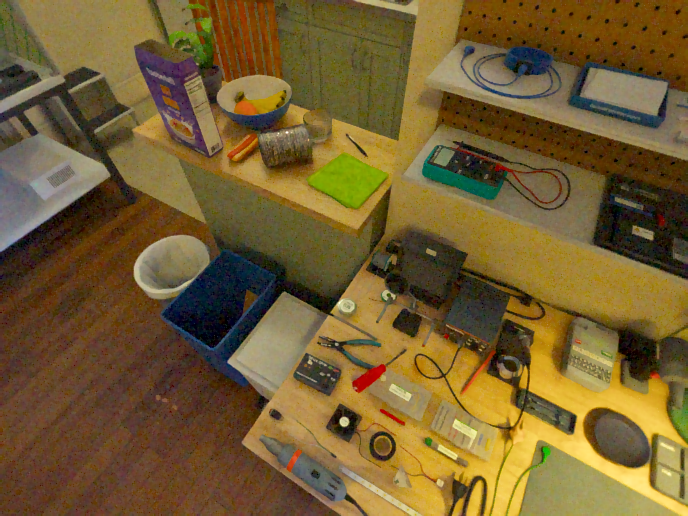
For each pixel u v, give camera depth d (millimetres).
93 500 1377
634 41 536
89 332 1786
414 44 722
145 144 2678
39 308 1864
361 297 1009
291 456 725
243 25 1792
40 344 1748
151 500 1377
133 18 2724
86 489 1398
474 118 742
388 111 2365
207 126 1094
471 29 633
